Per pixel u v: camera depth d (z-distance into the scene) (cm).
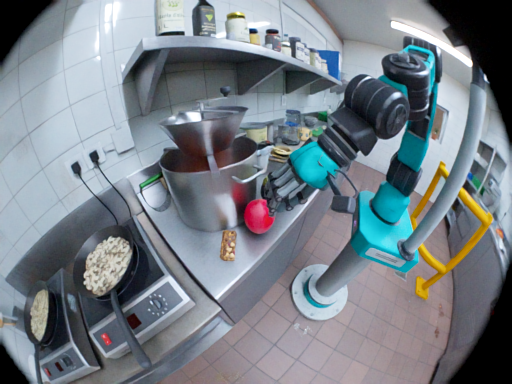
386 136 13.0
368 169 248.0
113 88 35.7
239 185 38.0
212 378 59.5
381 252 35.0
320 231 150.3
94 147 40.6
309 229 102.0
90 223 48.9
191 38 22.5
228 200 38.7
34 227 26.1
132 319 26.1
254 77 65.5
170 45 20.9
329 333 76.8
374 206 45.2
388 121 10.8
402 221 39.8
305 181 19.6
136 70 34.6
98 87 31.0
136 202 64.3
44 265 30.3
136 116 48.9
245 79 69.5
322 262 123.9
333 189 17.1
